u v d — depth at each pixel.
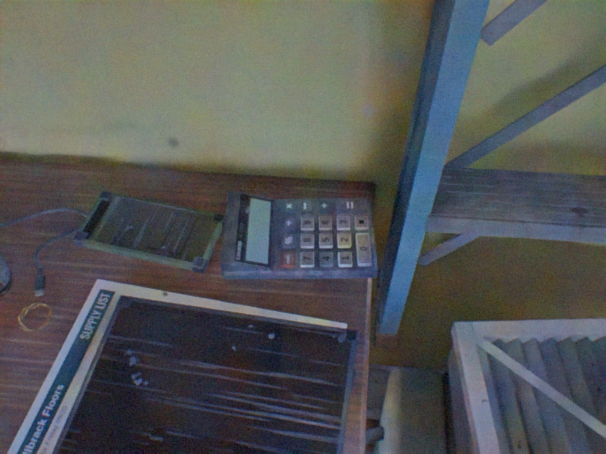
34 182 0.746
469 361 0.657
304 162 0.749
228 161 0.764
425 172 0.564
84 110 0.724
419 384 0.765
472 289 0.923
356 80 0.641
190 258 0.647
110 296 0.631
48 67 0.678
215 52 0.635
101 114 0.726
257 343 0.576
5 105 0.734
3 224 0.699
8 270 0.643
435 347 1.082
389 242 0.783
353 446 0.522
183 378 0.556
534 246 0.824
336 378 0.550
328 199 0.690
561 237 0.607
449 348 1.079
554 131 0.664
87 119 0.736
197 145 0.748
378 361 1.152
